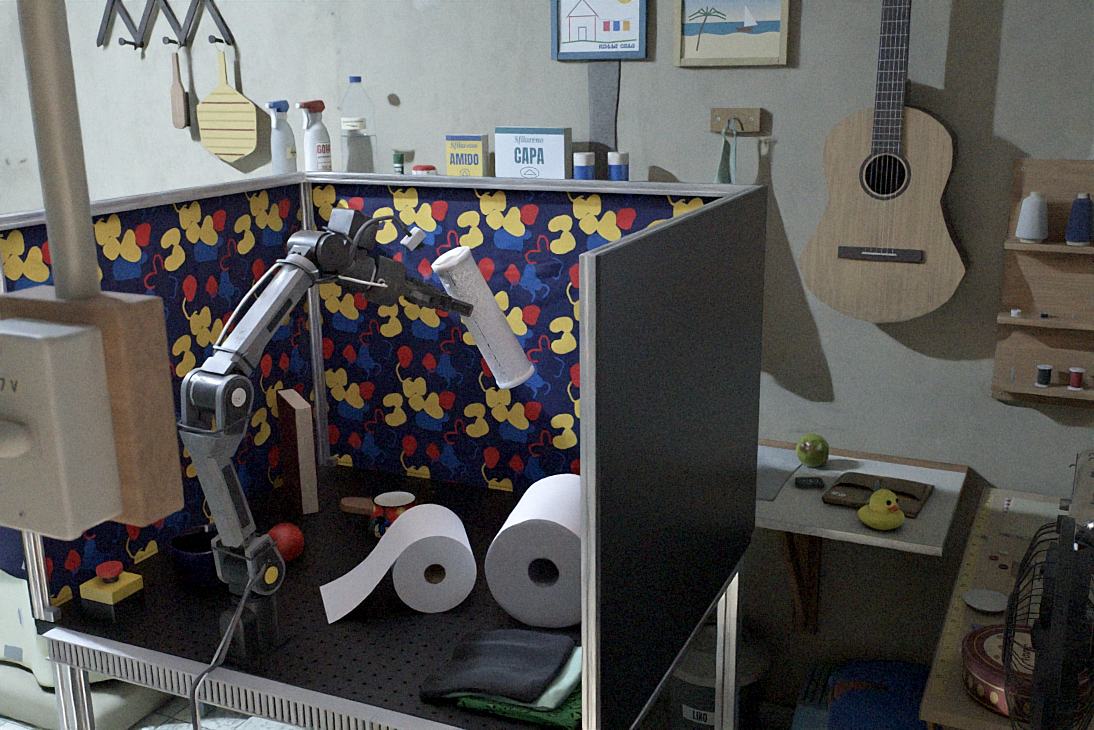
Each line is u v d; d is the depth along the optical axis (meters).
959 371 2.538
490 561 1.730
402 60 2.969
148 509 0.667
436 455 2.354
